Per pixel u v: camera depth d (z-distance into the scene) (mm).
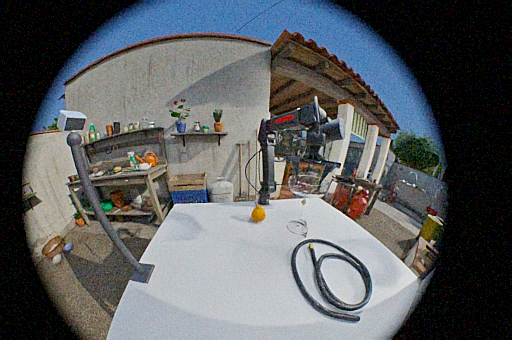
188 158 1558
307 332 124
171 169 1578
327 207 615
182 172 1632
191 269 275
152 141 1319
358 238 350
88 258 665
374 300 121
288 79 1597
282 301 200
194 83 1112
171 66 929
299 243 355
